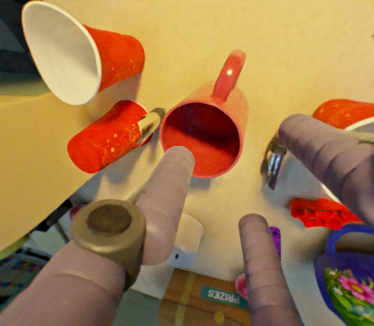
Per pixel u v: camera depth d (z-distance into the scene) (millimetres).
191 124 268
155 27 229
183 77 250
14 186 225
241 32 204
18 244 763
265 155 268
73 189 314
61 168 288
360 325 251
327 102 201
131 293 1692
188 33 222
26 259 2242
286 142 65
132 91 284
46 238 701
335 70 193
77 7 246
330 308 272
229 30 207
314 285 373
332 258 278
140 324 1477
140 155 343
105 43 172
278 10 184
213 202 344
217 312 379
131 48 215
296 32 188
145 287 655
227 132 265
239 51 165
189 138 249
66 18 158
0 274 2216
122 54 198
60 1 251
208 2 199
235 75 156
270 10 186
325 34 183
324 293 270
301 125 58
